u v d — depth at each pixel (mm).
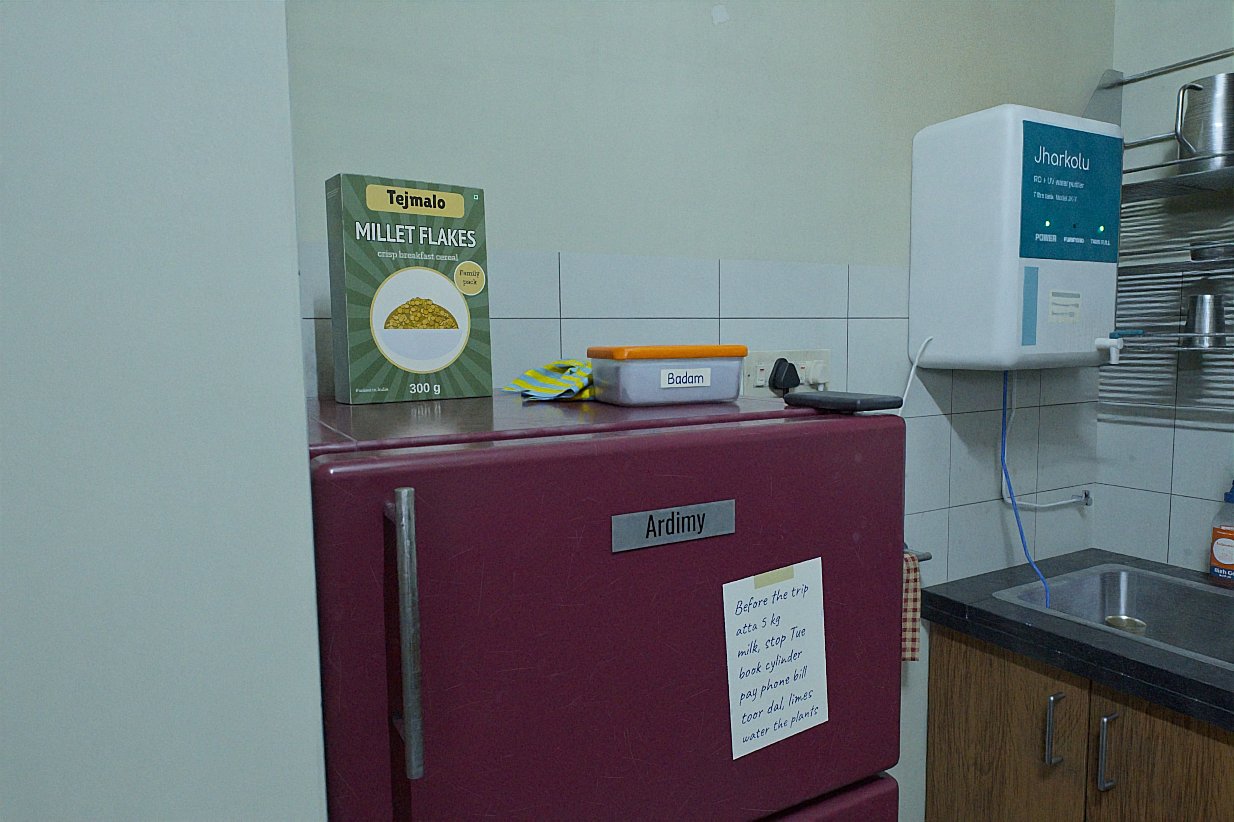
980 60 1632
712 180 1335
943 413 1658
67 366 313
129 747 334
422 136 1097
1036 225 1414
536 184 1184
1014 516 1800
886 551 726
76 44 307
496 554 541
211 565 343
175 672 340
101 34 310
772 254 1408
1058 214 1442
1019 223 1394
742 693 655
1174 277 1764
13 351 305
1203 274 1714
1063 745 1426
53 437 313
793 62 1399
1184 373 1757
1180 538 1784
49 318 309
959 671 1611
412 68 1084
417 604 474
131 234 320
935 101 1577
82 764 326
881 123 1511
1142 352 1831
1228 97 1522
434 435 584
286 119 345
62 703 321
